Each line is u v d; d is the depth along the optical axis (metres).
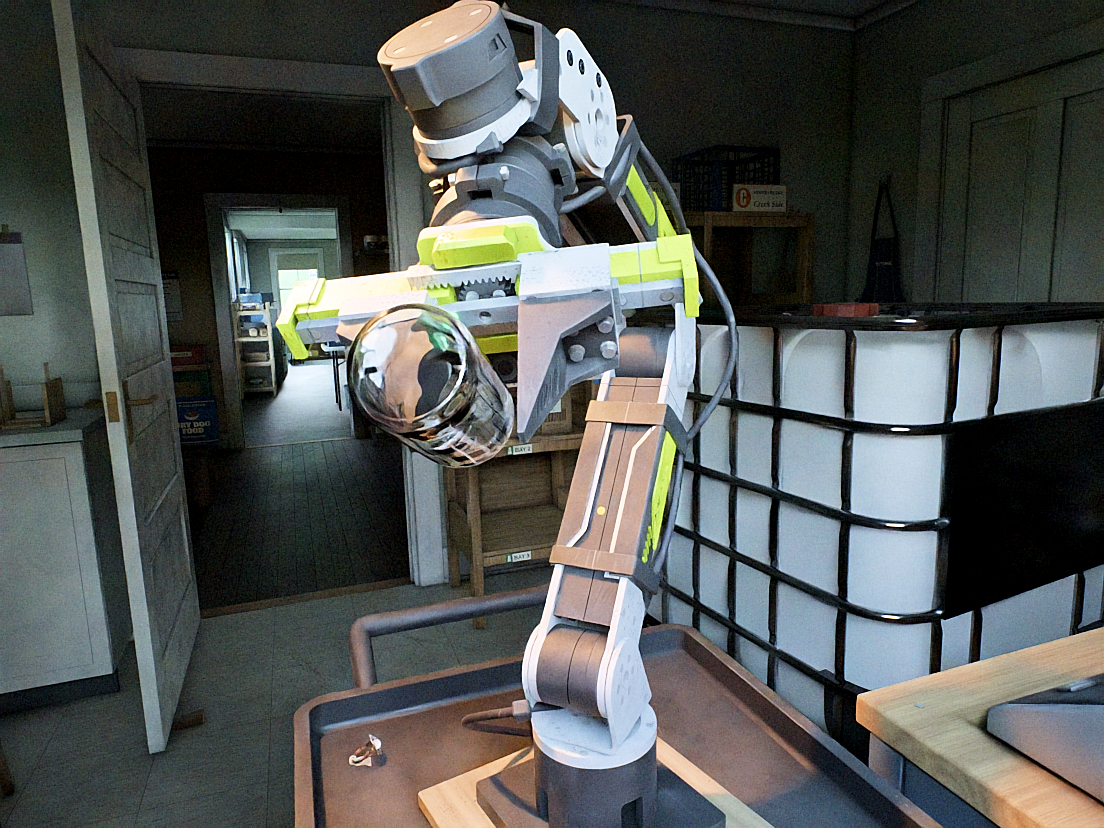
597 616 0.510
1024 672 0.733
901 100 3.321
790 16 3.379
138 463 2.032
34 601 2.171
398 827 0.572
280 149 5.944
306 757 0.615
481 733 0.691
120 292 2.023
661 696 0.745
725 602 2.068
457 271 0.312
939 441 1.544
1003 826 0.561
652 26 3.180
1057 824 0.528
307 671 2.456
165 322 2.643
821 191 3.612
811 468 1.724
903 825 0.534
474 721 0.549
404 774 0.635
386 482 4.945
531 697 0.515
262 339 9.414
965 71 2.981
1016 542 1.661
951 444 1.518
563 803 0.512
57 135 2.481
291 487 4.887
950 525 1.539
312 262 15.250
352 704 0.710
